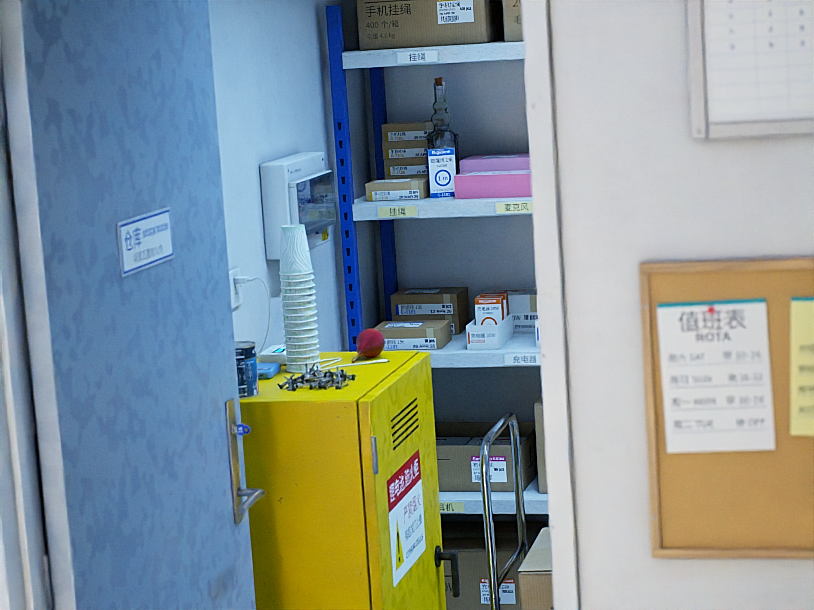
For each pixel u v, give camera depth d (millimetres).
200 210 3663
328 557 4085
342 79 5225
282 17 4931
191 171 3621
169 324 3493
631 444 2669
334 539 4075
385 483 4112
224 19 4499
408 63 5173
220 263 3765
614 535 2697
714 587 2674
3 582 2935
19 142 2957
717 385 2615
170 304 3500
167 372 3477
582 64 2598
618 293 2638
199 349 3640
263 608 4142
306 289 4332
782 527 2626
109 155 3243
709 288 2596
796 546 2626
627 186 2611
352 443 4029
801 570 2640
